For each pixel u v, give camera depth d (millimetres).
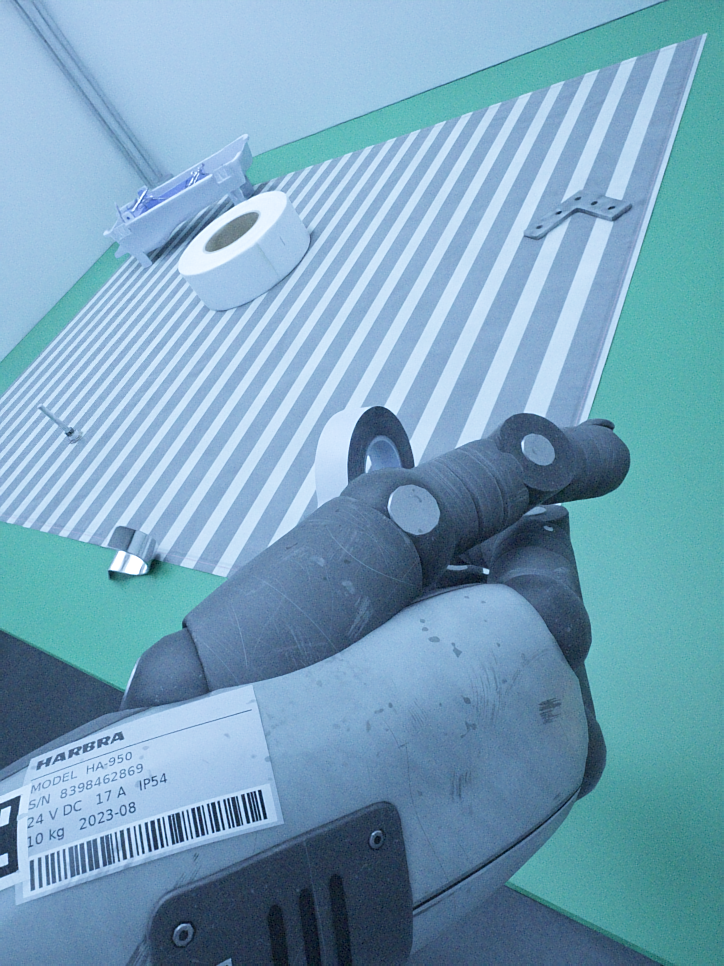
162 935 80
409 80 872
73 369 836
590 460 161
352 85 913
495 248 525
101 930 79
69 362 862
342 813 94
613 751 248
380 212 683
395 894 96
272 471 474
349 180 792
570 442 161
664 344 370
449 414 420
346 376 509
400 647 109
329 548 119
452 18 785
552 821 118
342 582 114
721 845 214
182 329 742
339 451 323
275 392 547
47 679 1648
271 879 87
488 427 394
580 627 124
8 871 80
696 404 333
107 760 90
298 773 92
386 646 109
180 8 928
